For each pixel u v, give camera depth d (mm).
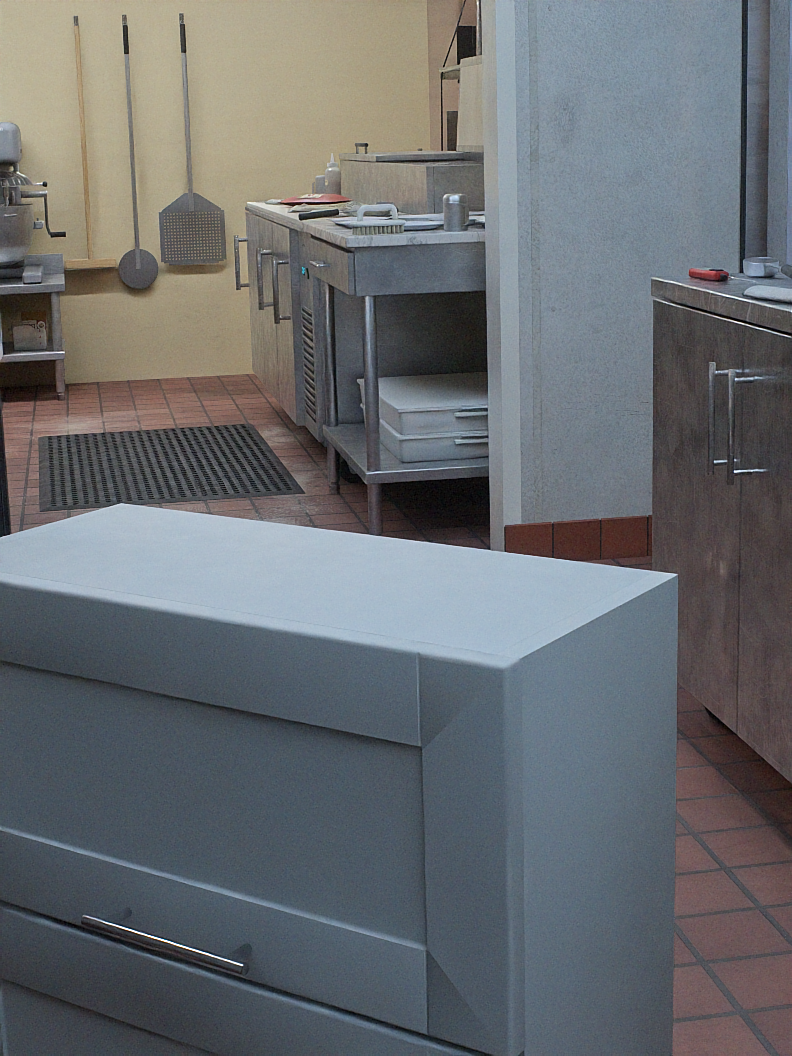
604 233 4724
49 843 1850
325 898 1649
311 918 1657
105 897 1814
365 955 1626
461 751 1516
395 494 5873
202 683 1674
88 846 1823
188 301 8788
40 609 1782
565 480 4853
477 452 5216
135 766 1758
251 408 7797
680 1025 2363
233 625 1637
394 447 5256
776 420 2846
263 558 1868
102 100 8502
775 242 4660
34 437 7207
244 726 1663
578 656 1585
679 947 2589
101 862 1807
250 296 7618
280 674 1616
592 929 1669
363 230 4932
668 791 1789
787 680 2873
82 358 8751
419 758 1552
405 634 1573
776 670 2917
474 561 1829
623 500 4898
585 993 1671
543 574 1768
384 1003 1625
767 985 2465
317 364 5886
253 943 1706
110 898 1810
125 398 8208
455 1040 1585
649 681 1721
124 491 6011
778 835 2985
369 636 1570
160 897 1767
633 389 4833
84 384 8718
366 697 1564
